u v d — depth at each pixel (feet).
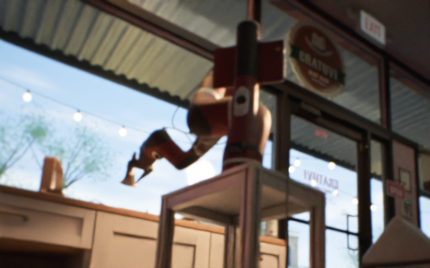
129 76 17.006
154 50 15.505
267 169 3.512
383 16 12.054
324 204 4.046
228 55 4.723
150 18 8.386
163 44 15.153
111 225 5.432
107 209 5.425
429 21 12.183
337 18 12.059
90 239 5.248
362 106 18.679
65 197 5.143
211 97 4.962
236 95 4.371
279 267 7.002
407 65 14.016
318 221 3.949
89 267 5.220
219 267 6.301
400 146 13.098
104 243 5.343
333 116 11.278
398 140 12.999
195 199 3.931
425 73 14.482
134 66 16.397
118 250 5.461
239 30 4.567
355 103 18.408
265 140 4.323
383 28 12.212
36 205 4.946
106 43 15.057
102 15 13.694
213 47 9.225
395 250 6.509
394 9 11.782
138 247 5.626
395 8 11.746
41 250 5.433
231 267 4.807
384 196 12.433
